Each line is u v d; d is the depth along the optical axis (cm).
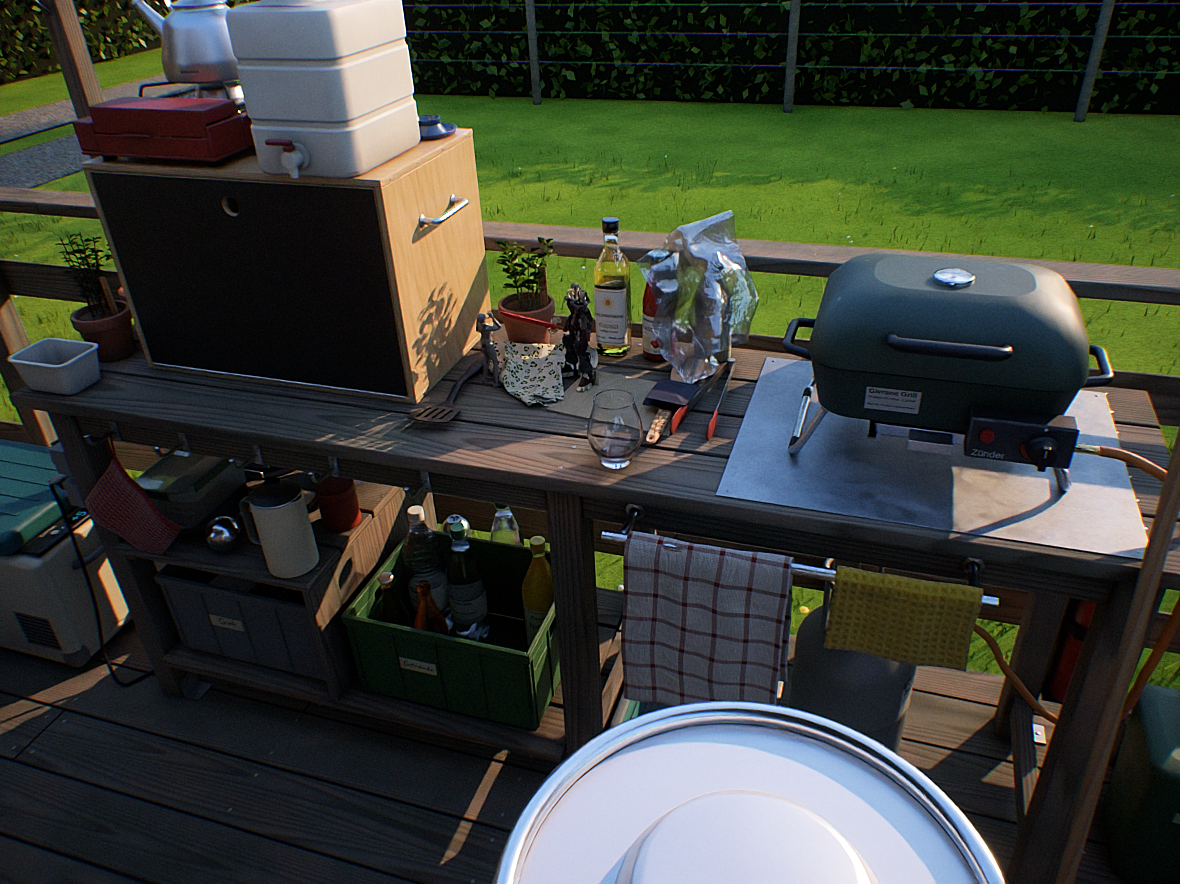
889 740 177.7
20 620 218.5
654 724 74.2
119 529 184.5
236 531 182.9
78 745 204.2
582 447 148.2
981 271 133.2
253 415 161.5
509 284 173.2
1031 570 127.3
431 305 162.9
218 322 167.4
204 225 156.9
